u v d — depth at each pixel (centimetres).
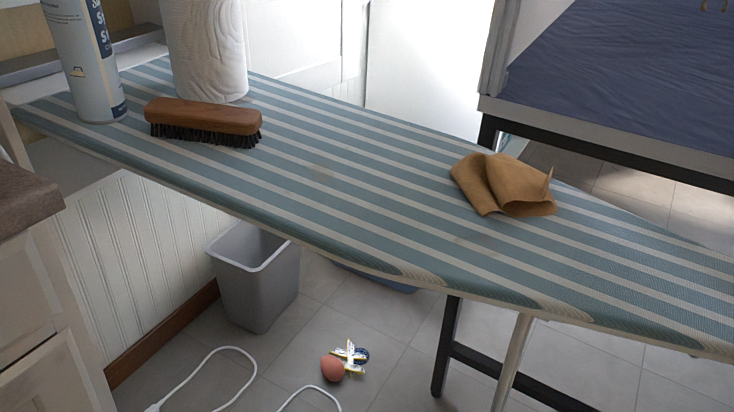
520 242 62.4
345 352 153.3
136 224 129.8
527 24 106.6
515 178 67.7
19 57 89.5
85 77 74.0
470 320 167.7
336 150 76.9
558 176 240.7
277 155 74.7
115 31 102.4
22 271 66.5
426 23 183.5
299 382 146.0
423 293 175.7
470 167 69.6
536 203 68.3
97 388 87.2
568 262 60.1
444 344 132.1
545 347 161.3
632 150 85.0
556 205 68.4
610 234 64.8
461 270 57.8
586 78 100.9
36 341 74.2
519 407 144.4
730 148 81.4
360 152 76.9
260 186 68.3
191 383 144.1
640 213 221.1
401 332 161.9
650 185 239.0
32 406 76.1
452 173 70.9
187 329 158.4
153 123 75.8
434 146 79.7
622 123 86.3
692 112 91.0
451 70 187.4
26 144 99.7
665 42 119.8
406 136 81.7
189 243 149.0
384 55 197.8
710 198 233.4
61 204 64.9
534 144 263.7
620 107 91.2
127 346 141.7
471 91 187.5
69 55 72.2
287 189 68.2
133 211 127.6
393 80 201.2
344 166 73.5
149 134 77.0
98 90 75.5
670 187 238.6
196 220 148.3
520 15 99.3
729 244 208.2
